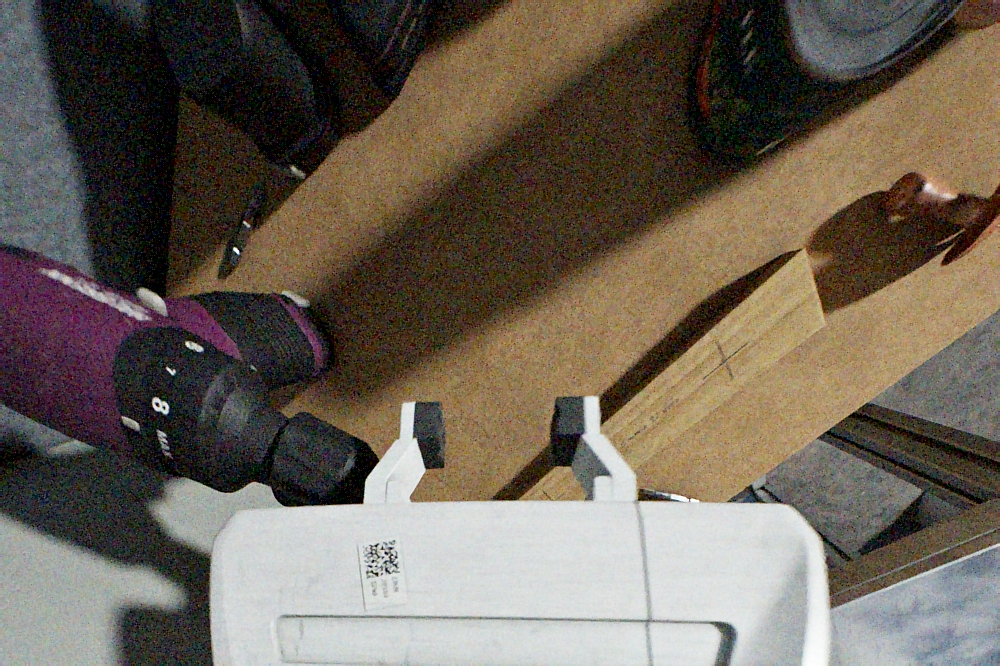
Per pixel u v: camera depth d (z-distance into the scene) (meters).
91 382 0.110
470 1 0.140
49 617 0.202
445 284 0.215
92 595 0.222
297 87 0.141
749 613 0.096
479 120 0.165
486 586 0.103
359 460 0.137
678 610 0.098
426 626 0.107
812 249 0.177
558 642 0.103
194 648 0.249
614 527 0.101
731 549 0.098
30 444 0.234
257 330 0.181
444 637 0.106
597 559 0.101
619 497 0.110
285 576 0.109
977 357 0.720
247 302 0.181
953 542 0.266
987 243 0.162
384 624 0.108
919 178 0.145
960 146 0.144
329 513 0.110
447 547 0.105
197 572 0.276
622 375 0.236
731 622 0.096
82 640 0.208
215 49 0.116
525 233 0.193
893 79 0.135
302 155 0.171
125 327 0.109
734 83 0.119
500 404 0.261
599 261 0.197
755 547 0.097
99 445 0.129
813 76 0.098
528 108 0.160
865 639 0.324
